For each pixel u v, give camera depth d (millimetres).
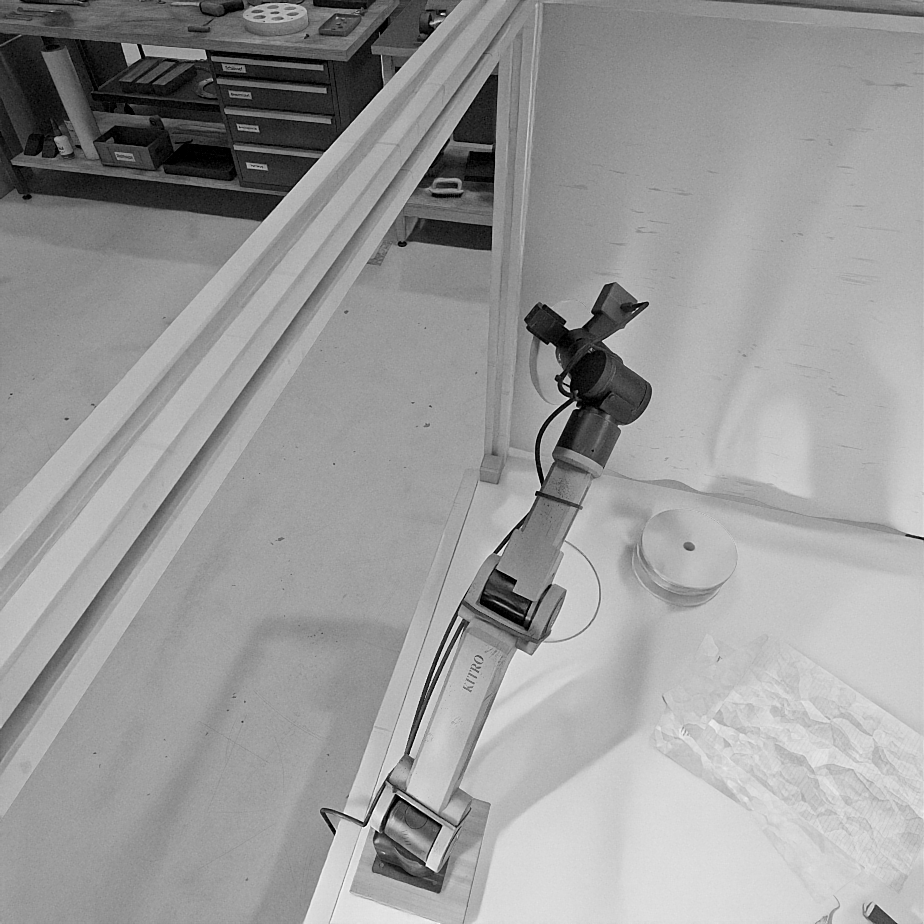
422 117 426
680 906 821
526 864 850
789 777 915
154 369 267
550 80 806
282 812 1633
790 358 992
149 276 3115
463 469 2346
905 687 999
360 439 2440
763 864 850
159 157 3356
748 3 656
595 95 802
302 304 317
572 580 1120
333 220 341
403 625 1957
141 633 1942
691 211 869
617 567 1136
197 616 1977
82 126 3299
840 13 642
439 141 471
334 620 1968
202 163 3393
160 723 1774
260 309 292
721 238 883
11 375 2669
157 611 1988
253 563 2096
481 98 3800
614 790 907
